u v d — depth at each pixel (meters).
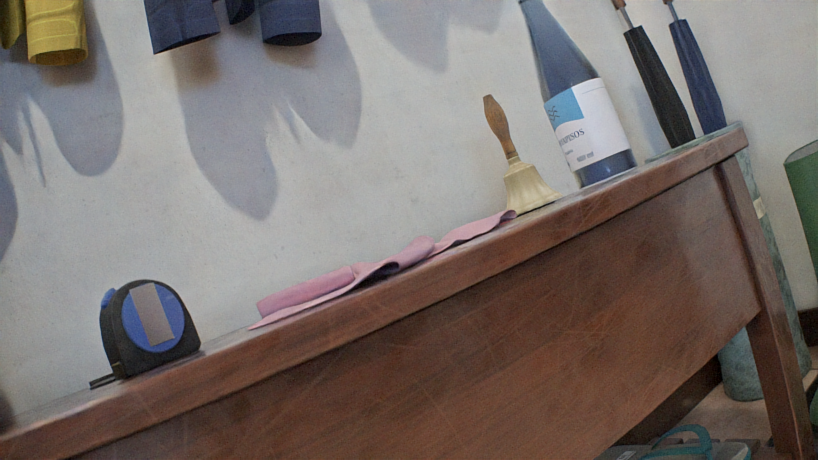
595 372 0.463
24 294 0.600
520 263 0.452
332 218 0.796
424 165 0.876
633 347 0.488
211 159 0.739
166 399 0.298
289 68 0.813
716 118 0.978
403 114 0.879
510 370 0.428
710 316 0.545
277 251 0.754
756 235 0.600
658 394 0.492
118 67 0.704
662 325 0.509
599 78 0.638
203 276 0.705
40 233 0.623
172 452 0.316
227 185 0.742
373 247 0.814
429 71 0.917
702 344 0.532
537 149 0.980
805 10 0.827
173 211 0.704
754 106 0.981
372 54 0.878
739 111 1.012
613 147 0.627
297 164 0.790
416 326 0.402
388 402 0.382
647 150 1.113
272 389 0.351
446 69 0.932
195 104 0.743
